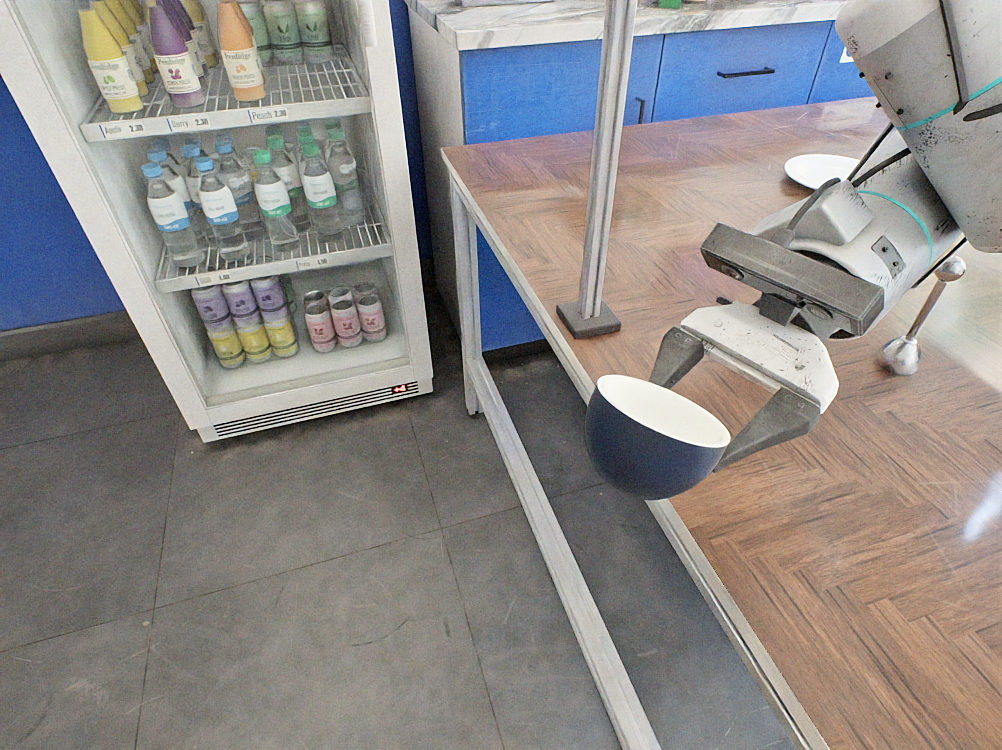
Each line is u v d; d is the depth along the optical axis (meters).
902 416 0.577
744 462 0.534
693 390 0.607
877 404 0.590
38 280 1.670
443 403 1.626
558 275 0.779
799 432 0.409
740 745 0.991
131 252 1.103
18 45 0.864
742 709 1.033
